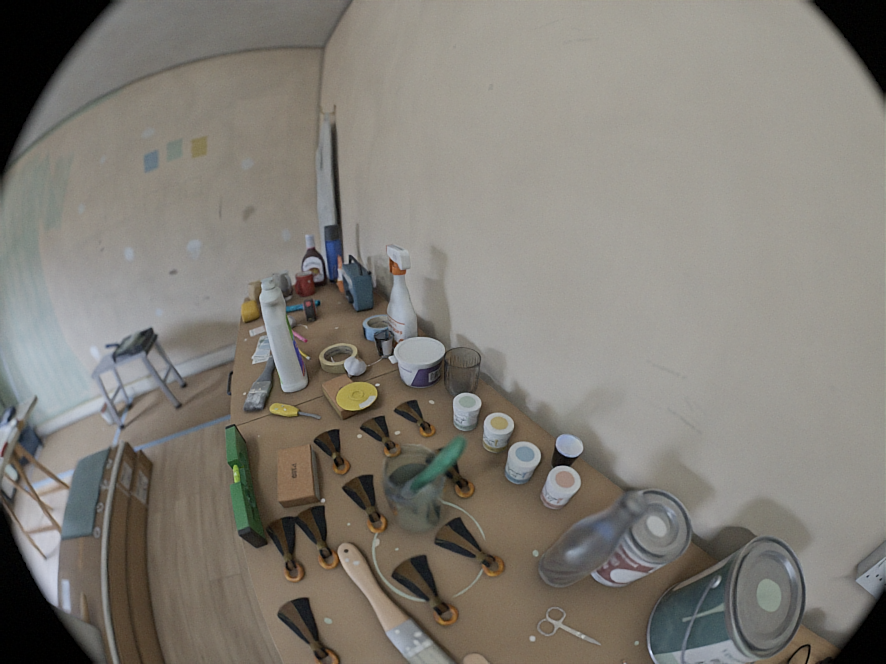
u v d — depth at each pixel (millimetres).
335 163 1250
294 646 147
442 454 248
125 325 1041
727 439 240
